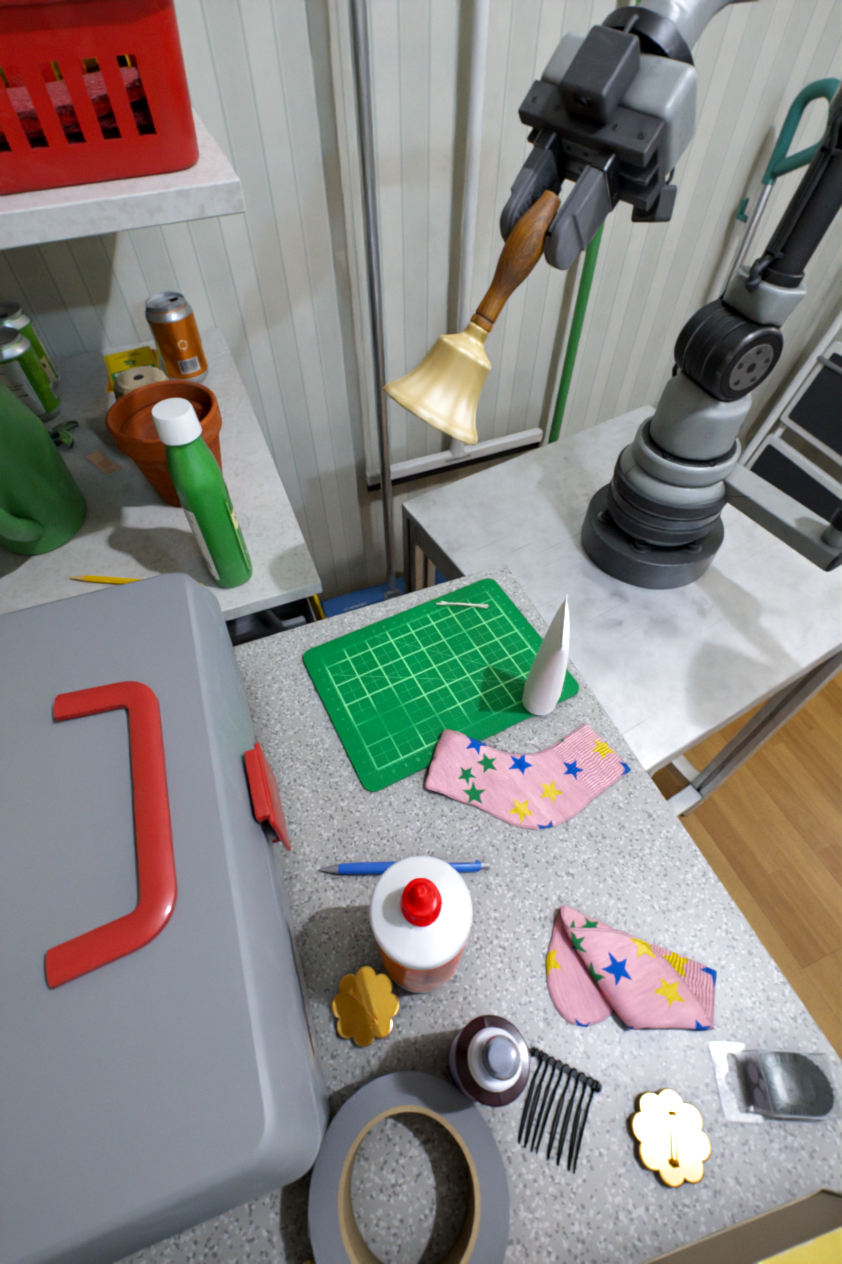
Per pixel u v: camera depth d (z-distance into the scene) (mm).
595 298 1257
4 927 314
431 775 530
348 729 569
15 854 337
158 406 509
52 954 297
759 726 1075
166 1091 270
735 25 969
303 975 437
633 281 1260
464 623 645
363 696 591
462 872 489
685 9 350
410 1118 394
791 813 1411
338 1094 402
